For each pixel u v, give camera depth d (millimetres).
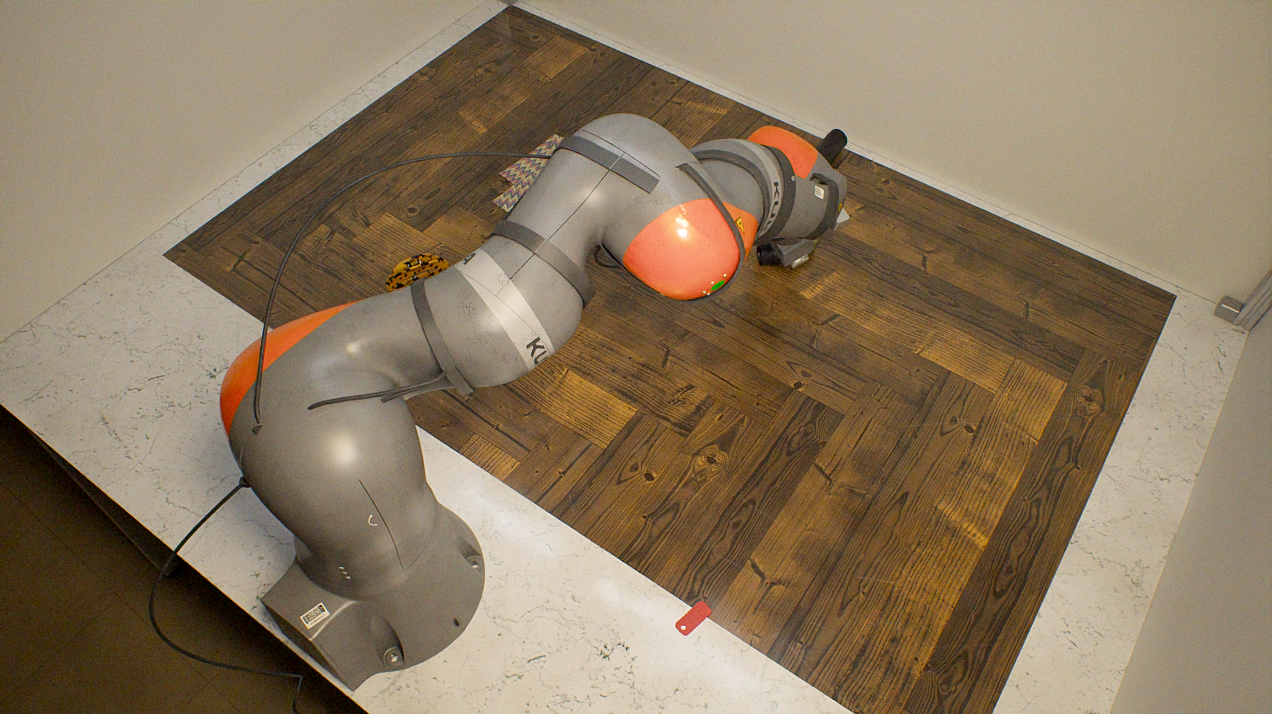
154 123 1494
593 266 1562
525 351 925
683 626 1188
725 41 1782
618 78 1876
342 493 847
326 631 1033
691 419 1379
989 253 1595
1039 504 1300
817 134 1781
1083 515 1292
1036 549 1258
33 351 1438
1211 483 1243
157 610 1959
